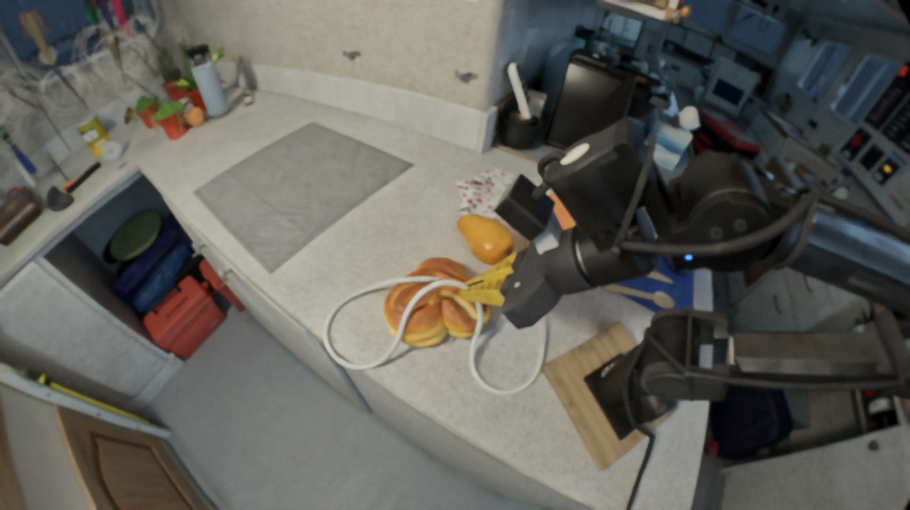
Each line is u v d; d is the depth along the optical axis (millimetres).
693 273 502
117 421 747
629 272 206
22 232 534
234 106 934
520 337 426
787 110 1822
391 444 1091
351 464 1032
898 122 577
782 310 983
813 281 831
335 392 1212
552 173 205
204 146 757
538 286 254
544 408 361
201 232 541
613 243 203
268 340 1339
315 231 542
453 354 409
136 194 1209
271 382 1215
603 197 182
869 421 449
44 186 690
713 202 133
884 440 306
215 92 802
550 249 255
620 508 273
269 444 1049
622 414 328
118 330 856
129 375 942
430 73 645
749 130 1901
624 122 175
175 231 1222
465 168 675
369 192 612
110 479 513
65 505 331
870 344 114
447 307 402
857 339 125
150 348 1029
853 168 904
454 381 385
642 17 456
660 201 163
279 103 920
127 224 1149
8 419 336
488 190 616
